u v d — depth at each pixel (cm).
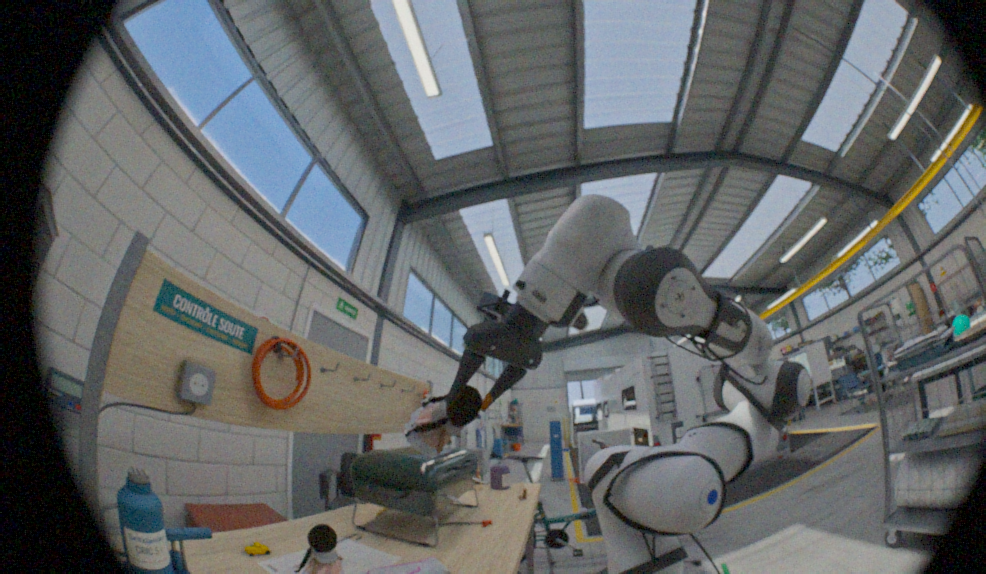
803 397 29.7
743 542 102.7
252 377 46.2
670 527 19.6
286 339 57.8
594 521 215.9
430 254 496.0
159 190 64.0
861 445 132.4
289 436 147.2
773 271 684.7
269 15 106.2
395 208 374.2
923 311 185.7
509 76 267.3
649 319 26.6
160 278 25.5
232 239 123.6
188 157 80.4
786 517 104.9
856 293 435.3
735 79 270.3
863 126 212.5
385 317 323.2
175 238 78.9
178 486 46.9
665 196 501.5
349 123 257.0
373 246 316.4
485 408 39.2
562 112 319.7
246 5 79.5
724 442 30.5
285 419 55.5
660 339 1221.0
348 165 266.3
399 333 353.6
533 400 1167.6
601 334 1260.0
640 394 361.6
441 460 73.8
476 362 33.6
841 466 124.0
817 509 90.2
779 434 262.9
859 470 96.4
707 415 256.1
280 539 32.7
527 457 175.8
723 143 364.9
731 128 335.8
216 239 110.2
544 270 33.5
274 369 56.1
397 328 350.1
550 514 249.0
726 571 61.0
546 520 151.3
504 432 939.5
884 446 47.0
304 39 157.2
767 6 155.7
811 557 50.9
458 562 45.6
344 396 83.9
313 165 210.4
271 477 117.5
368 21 173.4
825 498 96.1
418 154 336.9
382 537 52.3
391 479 61.1
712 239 628.4
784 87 251.4
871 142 233.0
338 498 145.0
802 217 474.0
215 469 77.1
